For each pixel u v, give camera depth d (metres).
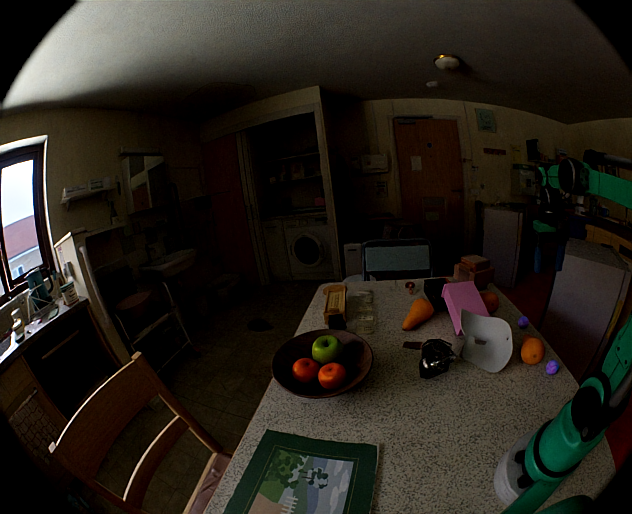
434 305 0.676
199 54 0.948
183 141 2.093
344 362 0.502
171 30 0.569
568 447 0.069
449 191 2.732
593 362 0.454
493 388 0.338
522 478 0.110
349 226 2.572
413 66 1.511
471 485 0.167
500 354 0.397
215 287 2.658
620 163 0.072
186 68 1.056
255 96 1.984
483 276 0.692
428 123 2.475
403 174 2.790
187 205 2.281
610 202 1.250
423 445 0.273
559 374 0.278
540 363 0.337
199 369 1.454
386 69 1.624
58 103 0.409
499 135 2.269
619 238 0.495
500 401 0.300
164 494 0.444
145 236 1.693
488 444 0.226
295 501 0.198
